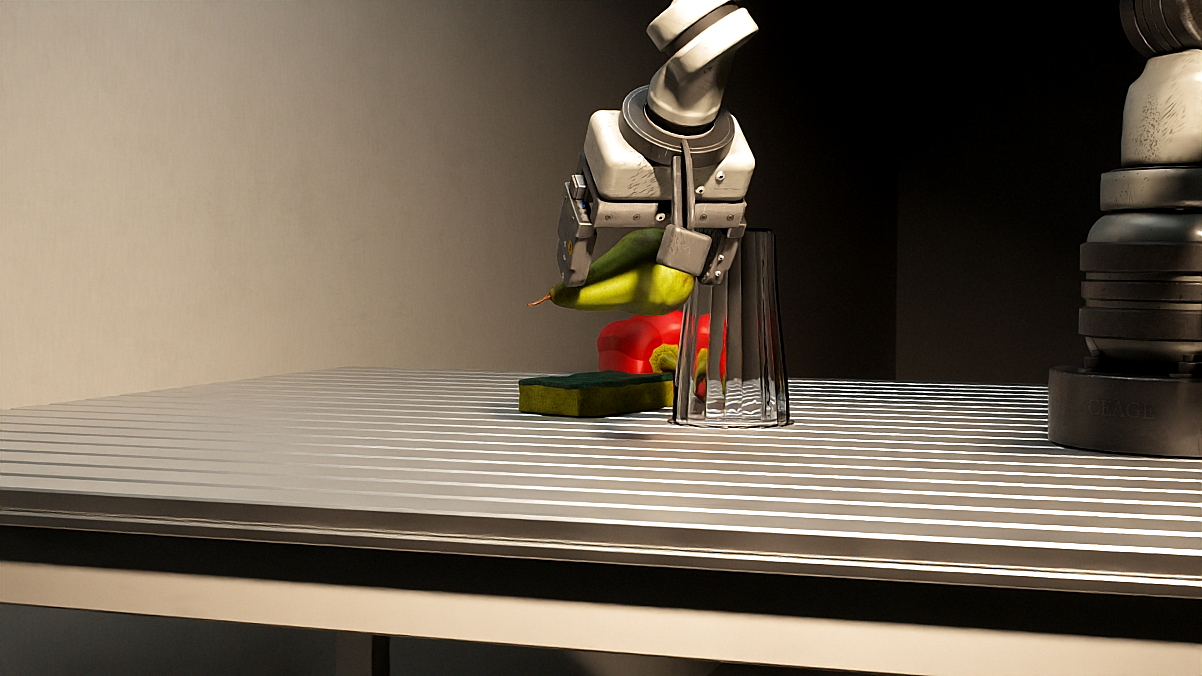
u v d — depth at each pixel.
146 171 1.690
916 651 0.740
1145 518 0.784
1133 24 1.100
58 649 1.572
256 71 1.884
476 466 0.973
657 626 0.776
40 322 1.539
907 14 5.894
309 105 1.999
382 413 1.302
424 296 2.308
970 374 5.884
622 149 1.042
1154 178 1.052
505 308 2.580
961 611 0.733
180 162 1.747
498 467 0.968
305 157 1.992
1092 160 5.725
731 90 3.799
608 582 0.782
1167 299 1.039
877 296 5.595
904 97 5.911
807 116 4.542
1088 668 0.718
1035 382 5.817
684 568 0.771
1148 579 0.700
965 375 5.890
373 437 1.129
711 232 1.123
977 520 0.777
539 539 0.785
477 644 2.504
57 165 1.557
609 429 1.187
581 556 0.775
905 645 0.741
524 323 2.654
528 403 1.305
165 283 1.726
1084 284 1.099
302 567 0.831
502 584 0.799
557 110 2.772
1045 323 5.798
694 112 1.030
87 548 0.869
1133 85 1.106
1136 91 1.095
